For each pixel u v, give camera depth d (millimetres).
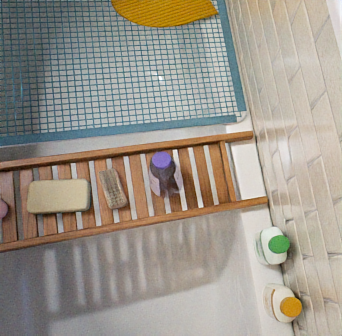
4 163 839
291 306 761
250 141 1032
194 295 1284
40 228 1224
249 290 981
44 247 1213
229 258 1175
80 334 1176
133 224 871
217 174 973
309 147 658
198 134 1364
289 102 728
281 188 865
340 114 526
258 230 972
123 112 1390
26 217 841
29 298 1161
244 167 1008
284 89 745
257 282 939
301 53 633
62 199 836
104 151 898
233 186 957
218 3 1111
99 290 1221
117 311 1218
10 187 849
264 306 900
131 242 1283
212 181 1274
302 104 662
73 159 879
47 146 1295
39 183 833
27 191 855
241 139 1011
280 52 740
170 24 1047
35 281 1180
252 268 948
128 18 1023
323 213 638
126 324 1214
